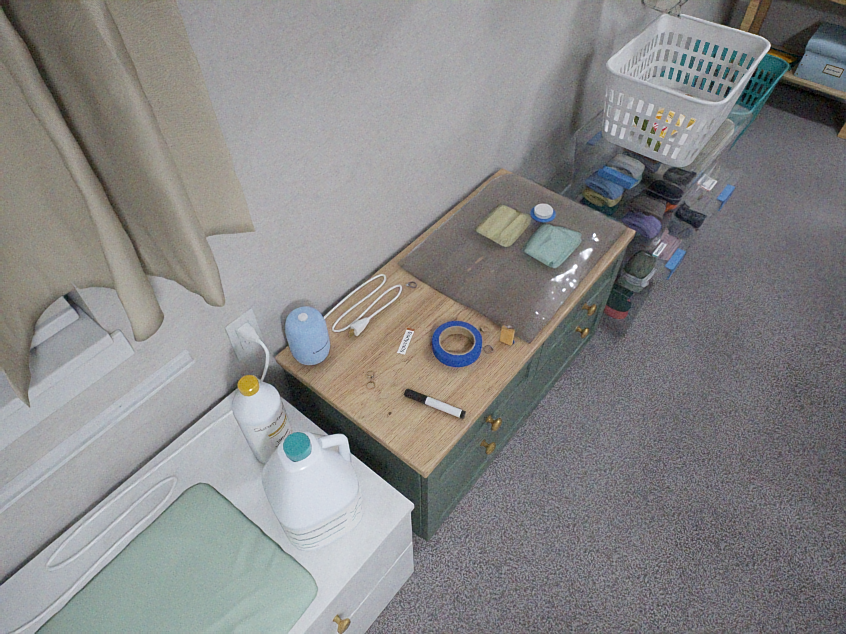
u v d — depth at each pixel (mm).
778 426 1783
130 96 601
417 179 1460
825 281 2167
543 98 1797
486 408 1276
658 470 1693
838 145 2719
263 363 1335
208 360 1180
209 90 876
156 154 655
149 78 746
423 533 1462
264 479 987
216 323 1145
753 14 2683
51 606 978
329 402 1252
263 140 1007
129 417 1085
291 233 1187
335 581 1011
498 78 1525
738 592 1482
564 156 2187
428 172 1485
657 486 1662
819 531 1579
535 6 1490
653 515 1609
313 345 1226
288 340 1231
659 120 1600
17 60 507
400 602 1469
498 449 1608
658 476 1682
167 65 736
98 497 1125
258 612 974
